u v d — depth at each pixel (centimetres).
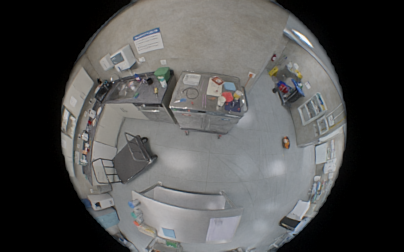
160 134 181.0
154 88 113.8
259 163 167.3
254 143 183.7
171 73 124.9
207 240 45.3
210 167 163.2
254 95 235.6
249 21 36.3
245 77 118.6
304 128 158.6
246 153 175.2
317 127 100.4
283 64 221.0
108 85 106.5
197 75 107.1
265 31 40.2
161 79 102.8
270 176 154.7
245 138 187.1
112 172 127.4
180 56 96.9
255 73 106.0
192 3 22.9
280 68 249.5
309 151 175.1
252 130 194.7
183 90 102.8
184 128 164.5
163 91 111.7
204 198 119.9
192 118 119.6
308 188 110.4
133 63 86.9
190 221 60.5
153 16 30.2
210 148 176.6
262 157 172.2
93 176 55.0
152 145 171.3
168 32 59.4
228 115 100.8
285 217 79.7
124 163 124.2
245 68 103.0
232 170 162.0
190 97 100.6
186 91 103.7
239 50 78.7
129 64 79.4
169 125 189.3
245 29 48.6
